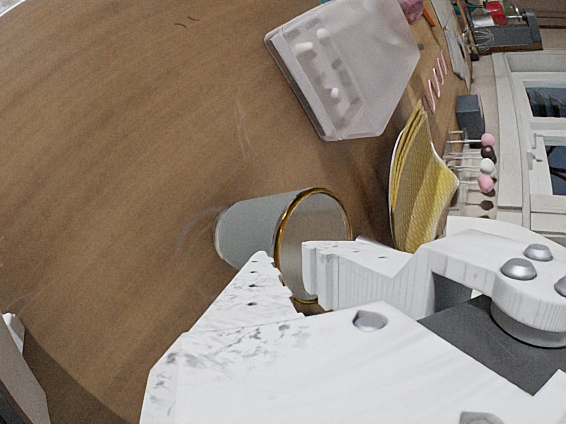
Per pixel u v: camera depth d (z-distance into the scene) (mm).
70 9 82
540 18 1229
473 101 676
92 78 98
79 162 99
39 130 84
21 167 80
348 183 228
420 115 276
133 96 112
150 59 115
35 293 85
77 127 96
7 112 72
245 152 158
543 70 945
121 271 113
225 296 59
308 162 194
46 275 89
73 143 96
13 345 51
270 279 68
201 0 129
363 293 69
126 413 109
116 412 105
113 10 97
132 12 104
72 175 97
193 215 138
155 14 112
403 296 53
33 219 85
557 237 392
